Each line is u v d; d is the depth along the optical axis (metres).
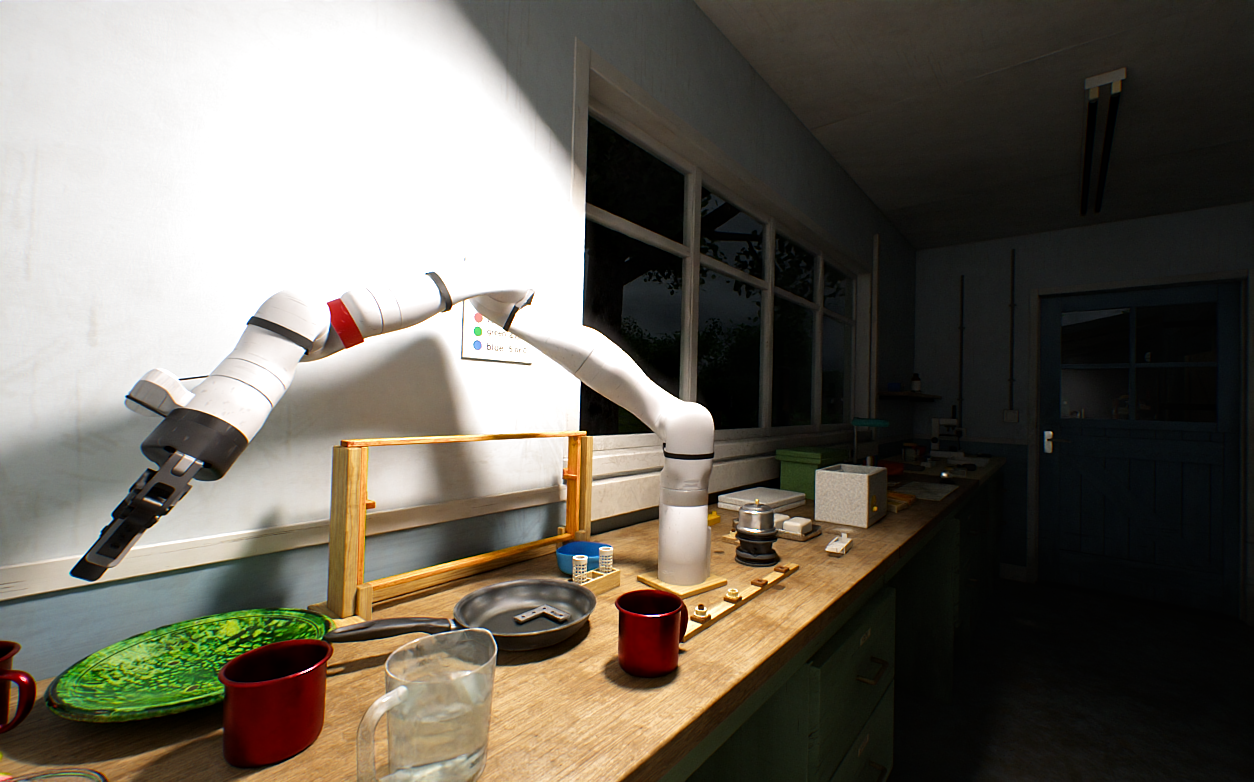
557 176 1.199
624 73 1.379
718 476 1.705
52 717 0.527
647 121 1.515
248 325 0.613
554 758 0.485
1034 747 1.858
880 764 1.184
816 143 2.457
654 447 1.576
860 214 3.002
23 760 0.465
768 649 0.712
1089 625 2.937
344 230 0.844
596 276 6.375
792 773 0.901
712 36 1.723
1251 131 2.293
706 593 0.916
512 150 1.101
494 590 0.823
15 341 0.580
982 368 3.851
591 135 4.546
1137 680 2.344
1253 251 3.029
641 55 1.434
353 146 0.854
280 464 0.778
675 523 0.925
